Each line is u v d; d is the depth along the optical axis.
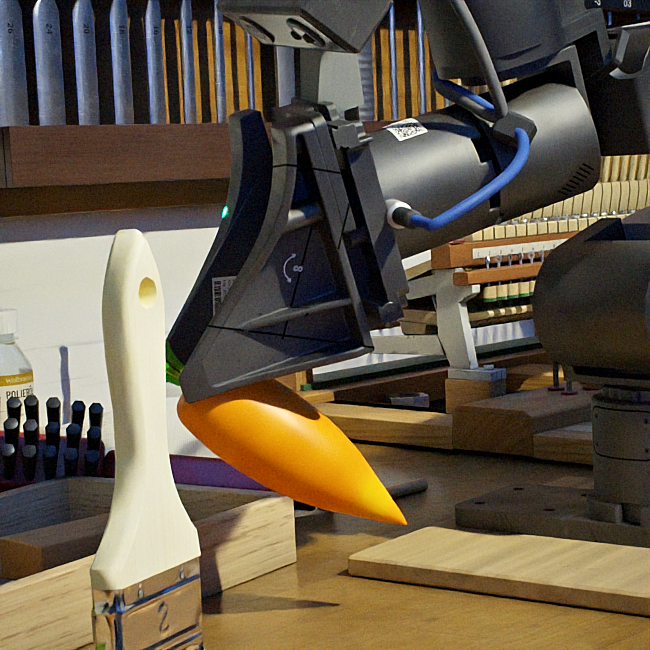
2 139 1.191
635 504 0.794
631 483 0.791
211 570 0.774
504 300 1.246
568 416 1.098
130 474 0.515
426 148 0.702
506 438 1.085
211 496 0.849
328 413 1.200
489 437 1.095
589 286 0.775
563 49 0.715
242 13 0.712
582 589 0.723
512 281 1.256
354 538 0.879
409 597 0.755
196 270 1.408
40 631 0.679
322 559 0.835
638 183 1.364
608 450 0.799
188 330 0.726
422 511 0.939
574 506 0.838
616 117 0.742
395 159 0.698
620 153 0.749
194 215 1.404
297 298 0.692
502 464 1.073
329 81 0.692
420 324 1.216
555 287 0.789
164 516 0.525
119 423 0.515
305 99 0.708
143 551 0.515
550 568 0.755
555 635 0.686
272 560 0.815
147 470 0.516
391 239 0.688
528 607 0.730
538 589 0.736
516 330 1.736
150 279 0.518
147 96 1.336
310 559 0.837
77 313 1.318
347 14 0.638
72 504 0.902
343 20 0.638
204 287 0.725
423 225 0.659
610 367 0.794
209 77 1.384
